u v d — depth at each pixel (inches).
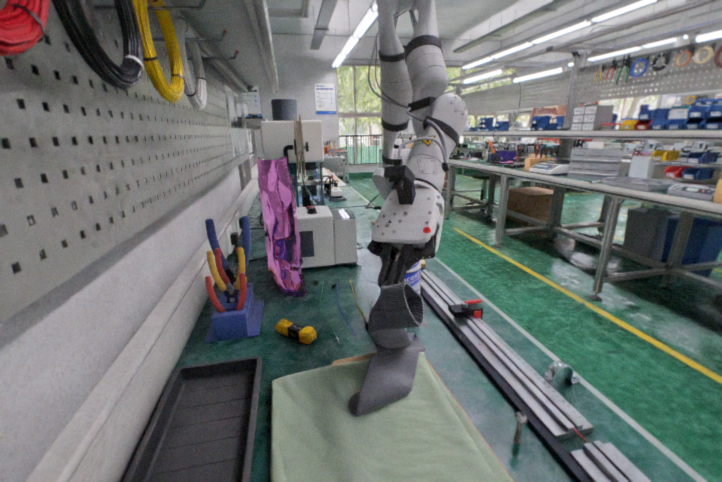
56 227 14.95
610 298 94.80
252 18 31.41
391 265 19.81
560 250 132.73
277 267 33.94
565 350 73.18
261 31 37.05
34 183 13.87
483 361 23.19
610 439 17.49
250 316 29.26
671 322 82.49
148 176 25.23
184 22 26.59
